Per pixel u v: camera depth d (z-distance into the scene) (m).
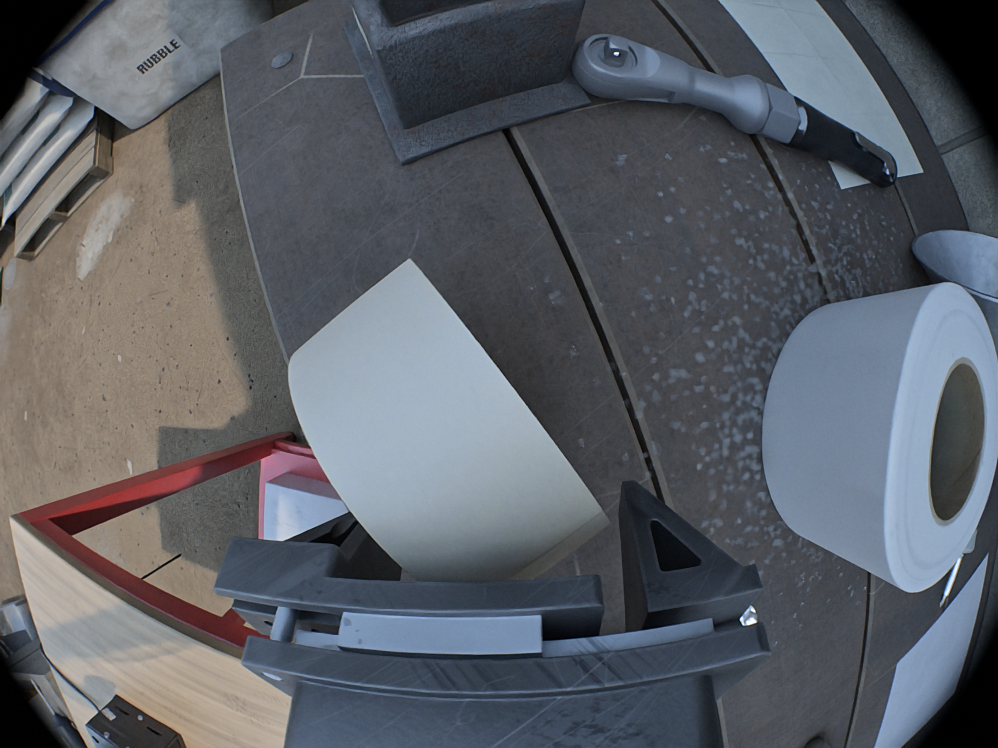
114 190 1.042
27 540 0.229
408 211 0.220
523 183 0.220
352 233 0.220
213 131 1.045
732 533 0.229
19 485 1.067
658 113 0.221
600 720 0.062
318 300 0.221
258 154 0.217
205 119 1.042
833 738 0.241
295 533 0.837
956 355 0.120
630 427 0.227
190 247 1.058
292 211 0.219
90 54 0.543
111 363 1.063
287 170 0.218
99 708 0.237
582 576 0.083
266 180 0.218
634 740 0.057
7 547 1.073
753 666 0.067
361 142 0.218
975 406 0.130
